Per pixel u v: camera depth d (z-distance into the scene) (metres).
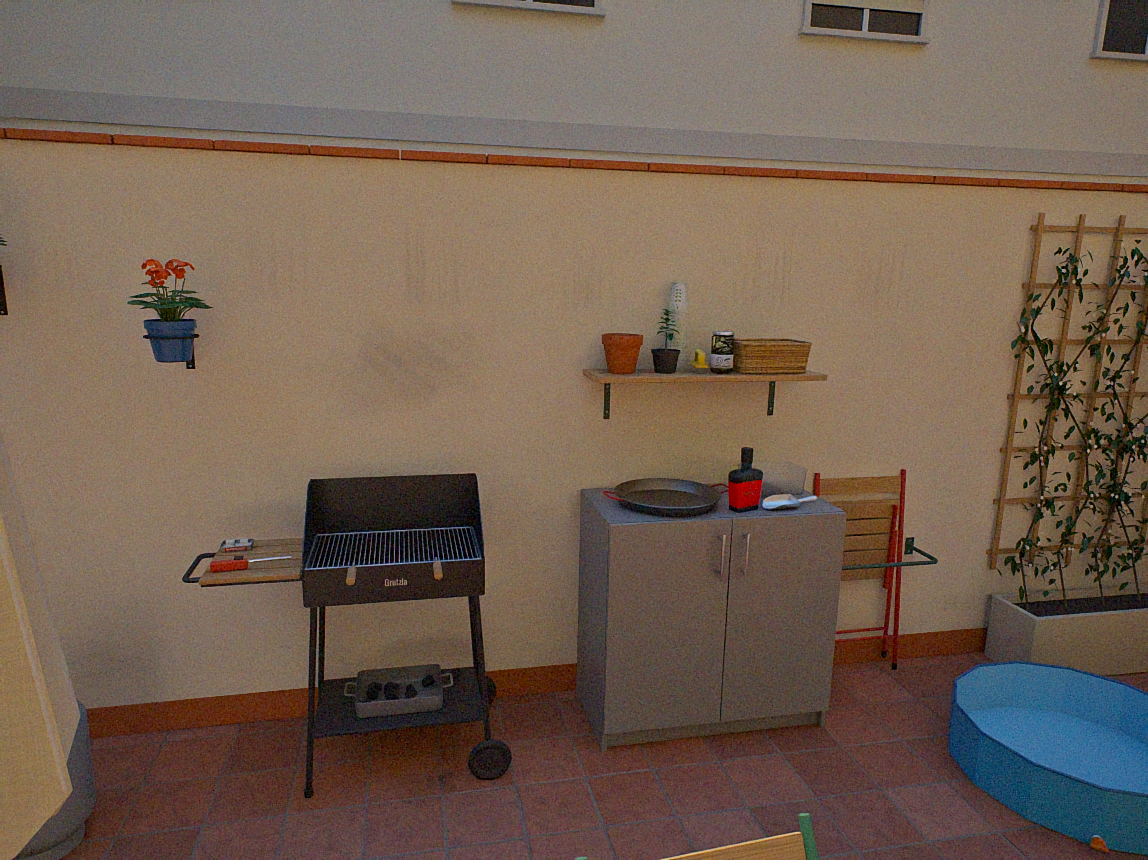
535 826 2.461
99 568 2.768
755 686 2.903
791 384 3.191
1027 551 3.593
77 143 2.494
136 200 2.559
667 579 2.735
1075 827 2.453
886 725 3.052
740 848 1.318
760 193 2.999
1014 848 2.416
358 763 2.757
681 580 2.747
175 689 2.912
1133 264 3.419
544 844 2.383
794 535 2.807
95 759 2.759
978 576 3.586
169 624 2.859
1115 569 3.640
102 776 2.669
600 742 2.860
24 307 2.555
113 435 2.689
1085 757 2.868
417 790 2.619
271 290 2.701
